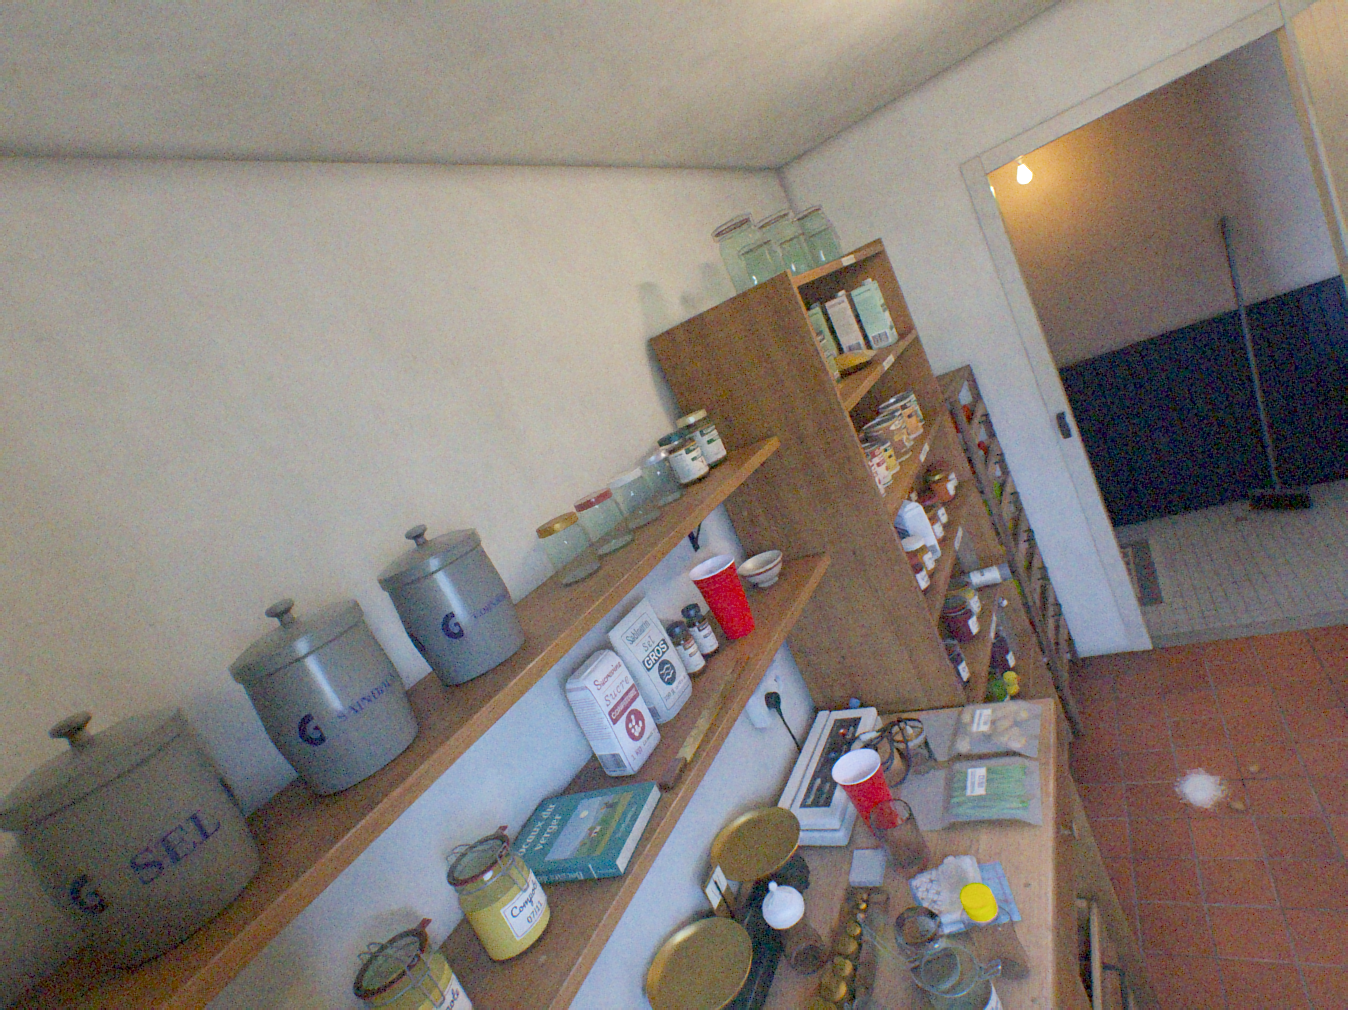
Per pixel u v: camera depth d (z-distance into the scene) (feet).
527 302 4.701
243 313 3.128
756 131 7.147
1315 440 11.499
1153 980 5.934
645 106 5.040
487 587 2.987
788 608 4.786
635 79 4.497
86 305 2.652
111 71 2.407
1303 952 5.649
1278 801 6.907
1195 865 6.681
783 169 9.614
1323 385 11.202
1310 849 6.358
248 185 3.313
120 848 1.839
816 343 5.120
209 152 3.132
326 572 3.113
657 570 5.055
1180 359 11.913
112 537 2.523
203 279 3.027
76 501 2.467
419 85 3.390
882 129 8.916
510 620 3.058
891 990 3.635
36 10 2.048
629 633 4.050
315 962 2.674
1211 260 11.315
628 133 5.432
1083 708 9.248
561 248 5.173
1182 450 12.377
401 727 2.540
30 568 2.321
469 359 4.143
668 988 3.748
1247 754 7.543
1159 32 7.451
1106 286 12.064
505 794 3.542
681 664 4.233
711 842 4.723
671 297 6.309
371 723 2.441
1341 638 8.445
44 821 1.797
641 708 3.802
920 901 4.002
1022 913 3.711
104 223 2.776
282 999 2.558
